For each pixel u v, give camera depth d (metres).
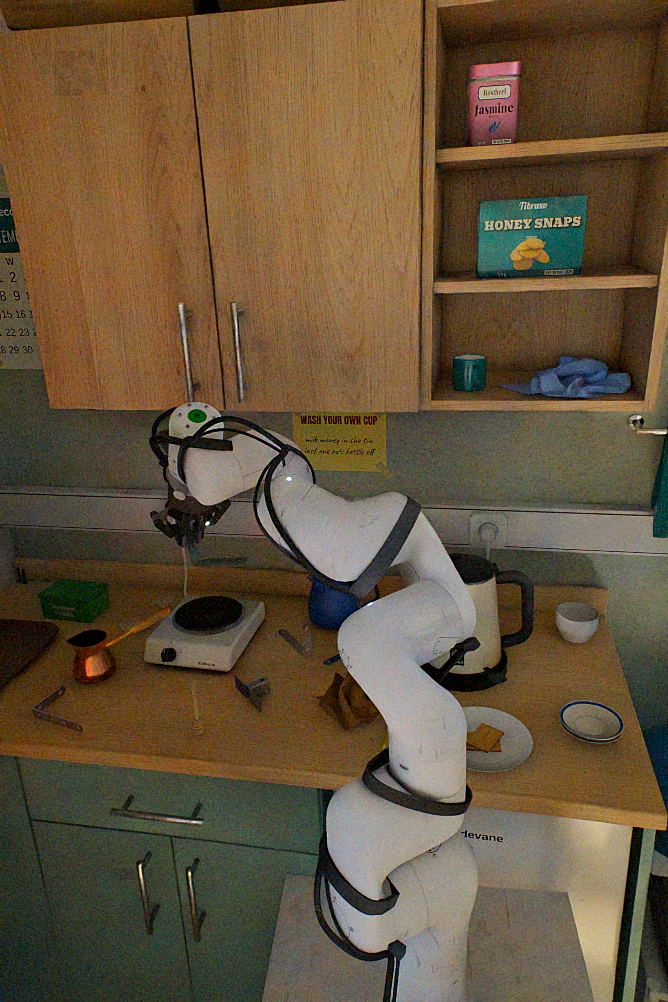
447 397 1.270
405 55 1.063
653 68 1.246
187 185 1.187
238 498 1.672
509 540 1.577
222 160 1.163
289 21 1.076
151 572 1.800
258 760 1.211
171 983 1.465
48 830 1.377
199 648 1.447
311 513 0.811
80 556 1.861
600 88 1.270
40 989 1.552
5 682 1.423
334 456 1.625
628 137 1.074
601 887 1.194
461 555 1.356
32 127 1.203
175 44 1.117
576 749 1.208
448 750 0.752
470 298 1.432
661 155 1.154
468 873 0.831
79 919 1.450
